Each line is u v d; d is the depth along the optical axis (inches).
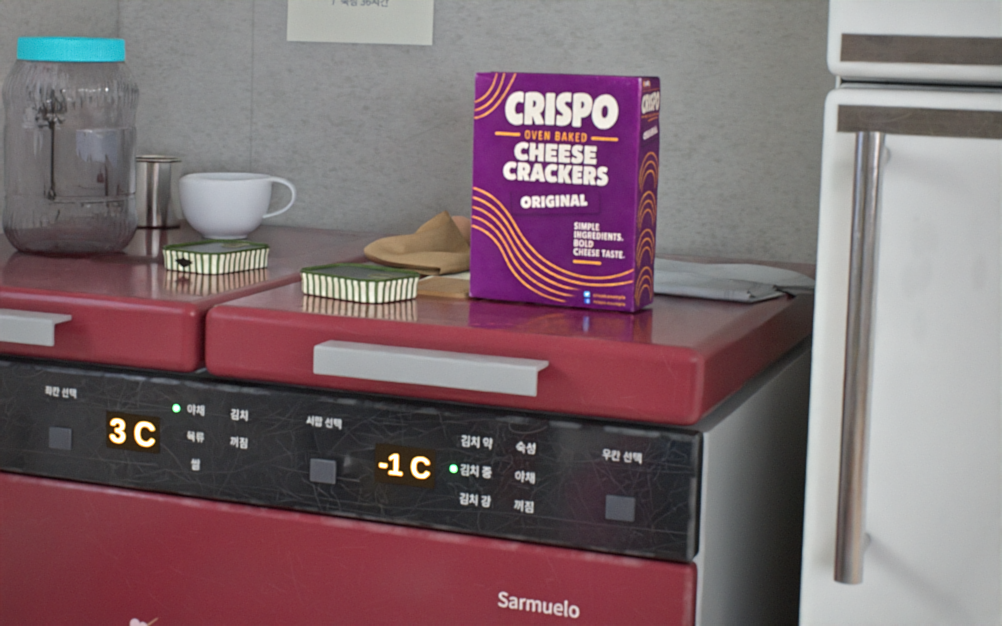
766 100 89.01
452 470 65.60
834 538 59.94
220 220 87.29
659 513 62.92
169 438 69.95
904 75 58.04
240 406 68.68
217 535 69.52
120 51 81.85
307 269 72.77
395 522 66.78
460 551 65.82
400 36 95.80
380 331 66.33
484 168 70.92
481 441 65.16
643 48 91.08
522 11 93.27
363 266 73.84
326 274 71.01
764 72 88.93
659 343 62.98
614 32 91.56
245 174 90.65
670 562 63.19
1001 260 57.25
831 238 59.17
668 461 62.64
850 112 58.55
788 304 75.30
